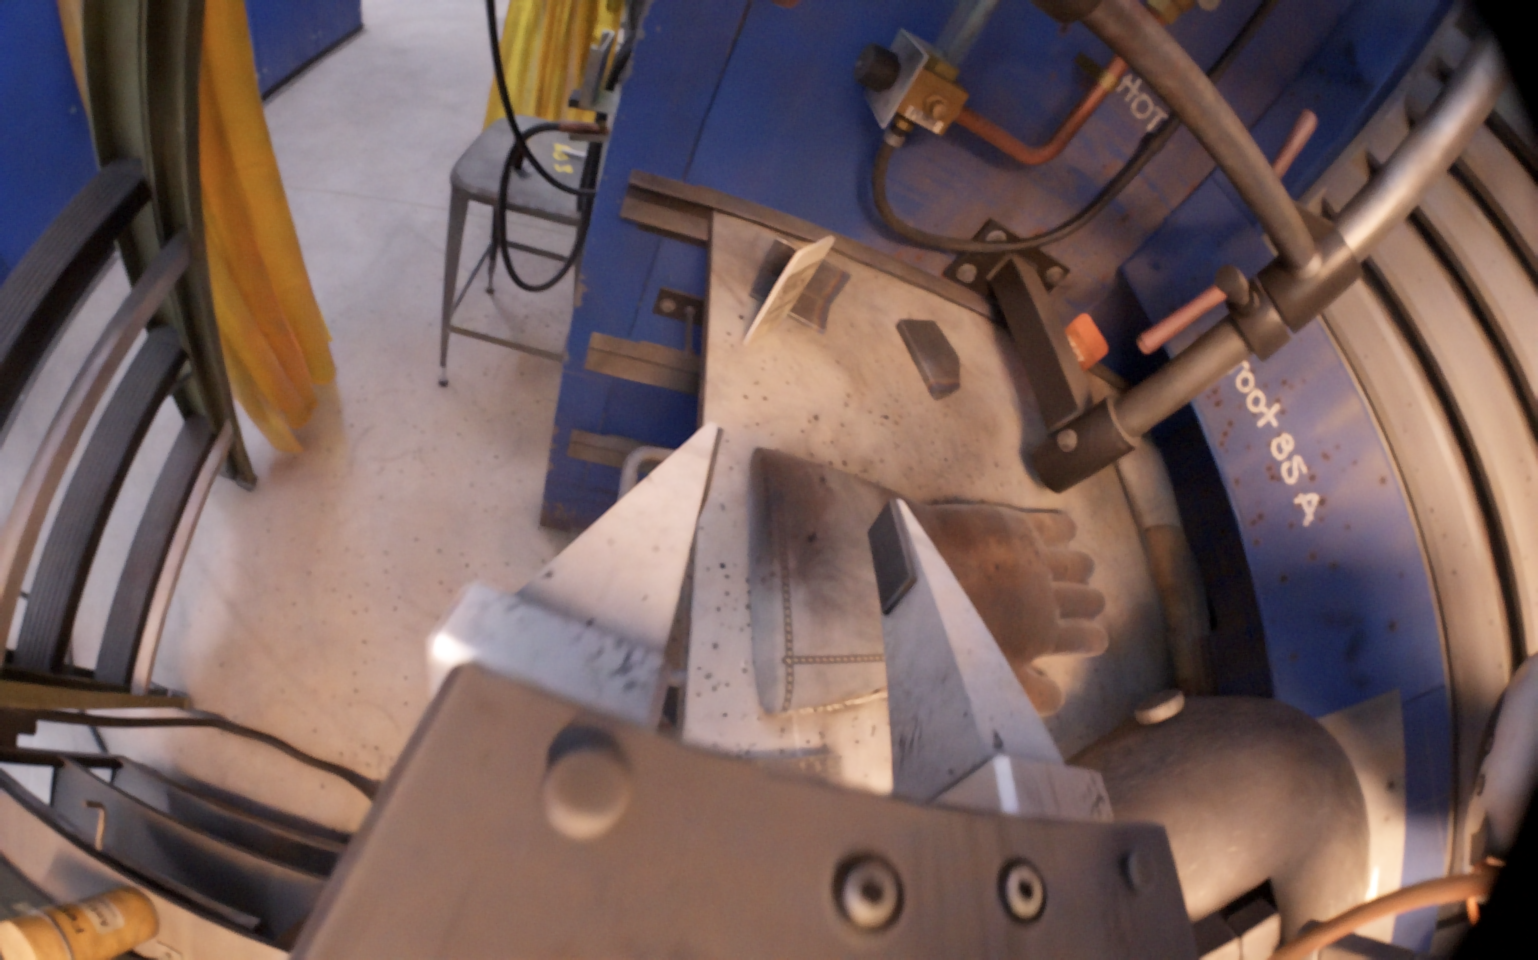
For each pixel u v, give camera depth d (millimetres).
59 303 221
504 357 1387
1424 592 95
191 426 719
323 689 883
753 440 338
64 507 356
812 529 282
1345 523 175
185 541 624
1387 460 142
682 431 811
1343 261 128
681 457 112
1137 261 405
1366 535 155
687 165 427
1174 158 311
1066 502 420
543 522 1175
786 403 362
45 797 461
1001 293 457
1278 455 244
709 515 303
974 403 436
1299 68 164
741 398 352
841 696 250
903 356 432
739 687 260
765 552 276
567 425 813
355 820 782
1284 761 111
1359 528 162
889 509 132
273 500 1018
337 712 872
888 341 435
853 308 442
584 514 1123
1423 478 111
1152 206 363
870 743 264
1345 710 137
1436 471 99
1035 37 271
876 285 473
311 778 789
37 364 854
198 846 440
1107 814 53
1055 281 455
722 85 360
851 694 252
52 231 214
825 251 332
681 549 85
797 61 335
